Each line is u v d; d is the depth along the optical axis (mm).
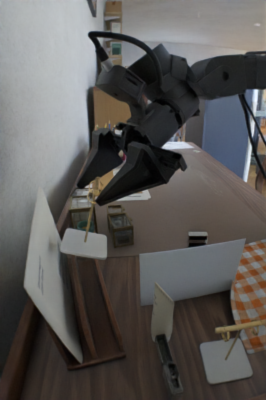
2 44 361
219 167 995
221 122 2075
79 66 1218
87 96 1565
